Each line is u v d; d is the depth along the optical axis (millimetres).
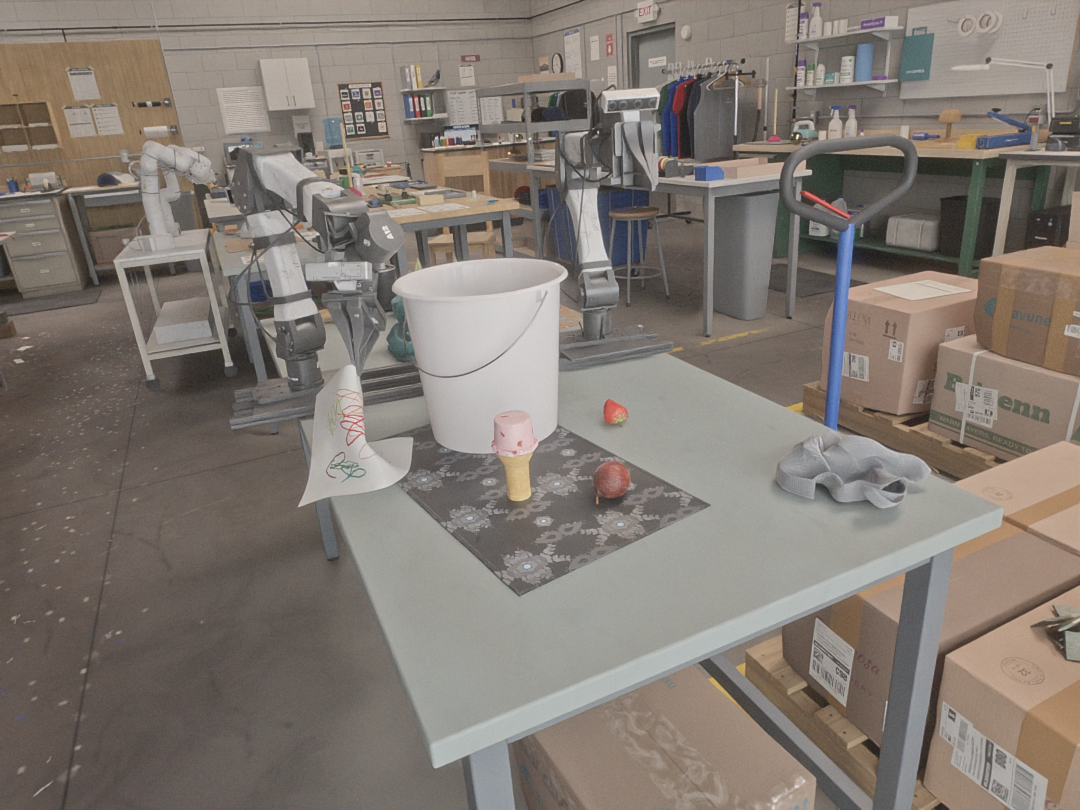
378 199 3866
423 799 1494
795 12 6215
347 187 4518
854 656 1389
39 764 1641
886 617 1296
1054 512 1557
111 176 6861
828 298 4847
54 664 1954
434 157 8218
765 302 4495
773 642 1672
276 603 2143
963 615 1277
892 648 1295
